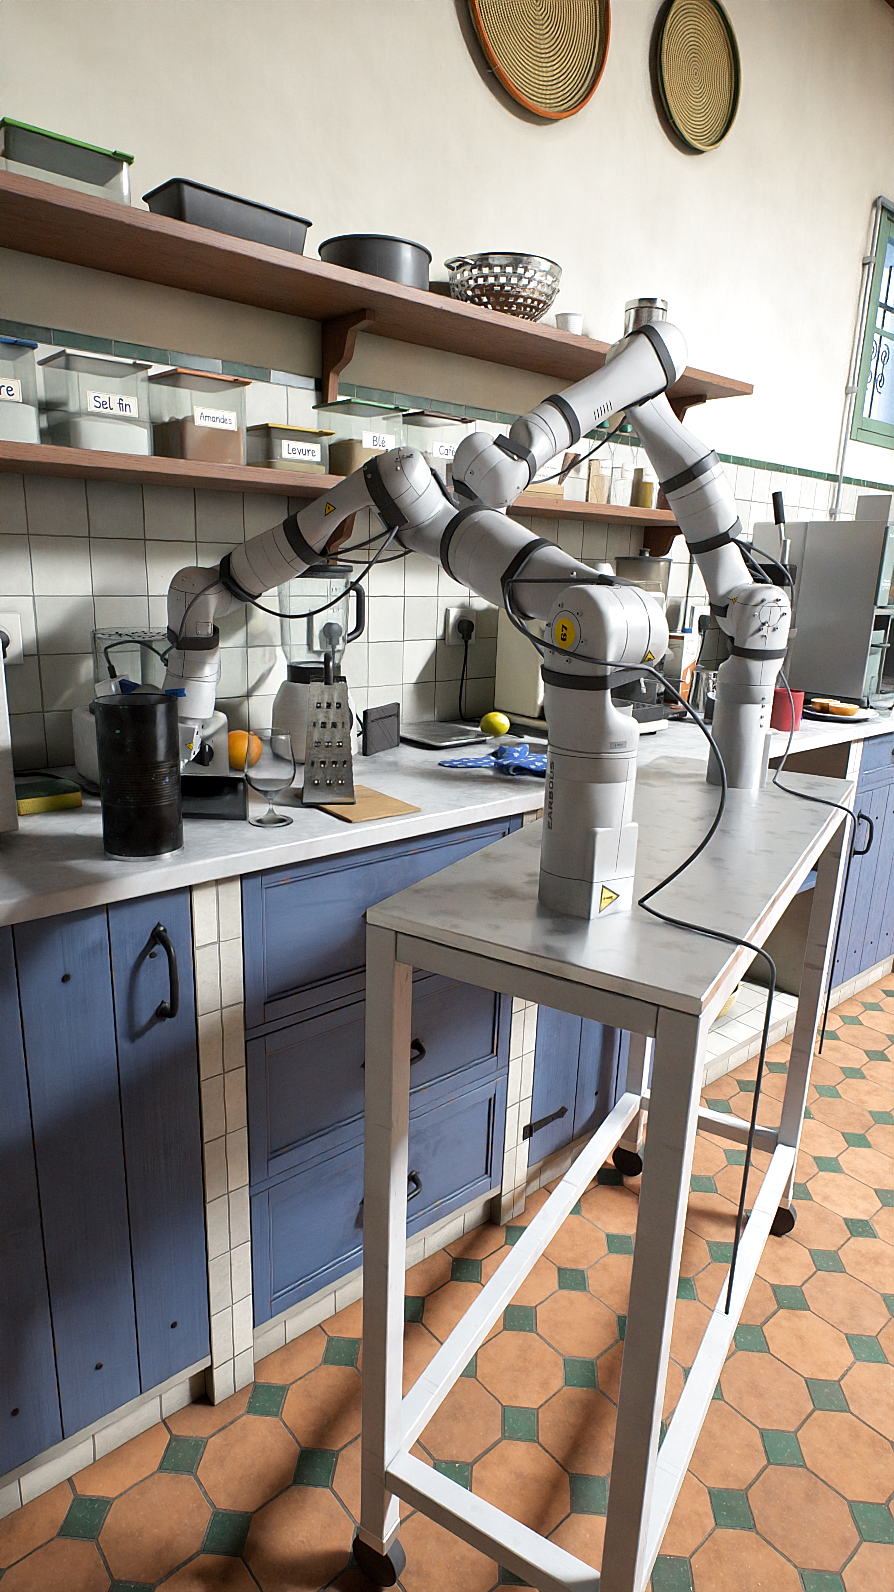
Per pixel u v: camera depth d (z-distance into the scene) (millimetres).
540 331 1790
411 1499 1069
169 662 1242
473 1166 1687
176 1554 1173
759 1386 1444
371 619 1975
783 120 2541
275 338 1694
